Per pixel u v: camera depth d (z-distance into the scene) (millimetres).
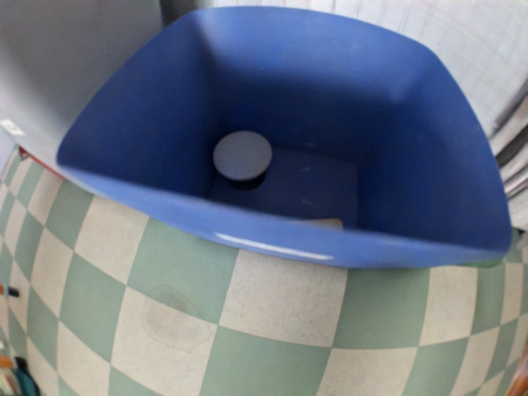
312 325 336
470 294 304
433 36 189
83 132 146
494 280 298
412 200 239
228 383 287
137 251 408
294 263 391
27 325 273
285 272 384
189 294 370
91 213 452
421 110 233
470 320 271
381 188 339
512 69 111
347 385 268
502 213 86
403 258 121
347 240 93
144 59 196
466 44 158
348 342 313
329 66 293
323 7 231
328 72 303
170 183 313
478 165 123
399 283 354
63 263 388
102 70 170
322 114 385
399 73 255
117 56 183
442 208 174
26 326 269
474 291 304
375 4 192
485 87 196
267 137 482
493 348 188
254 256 400
